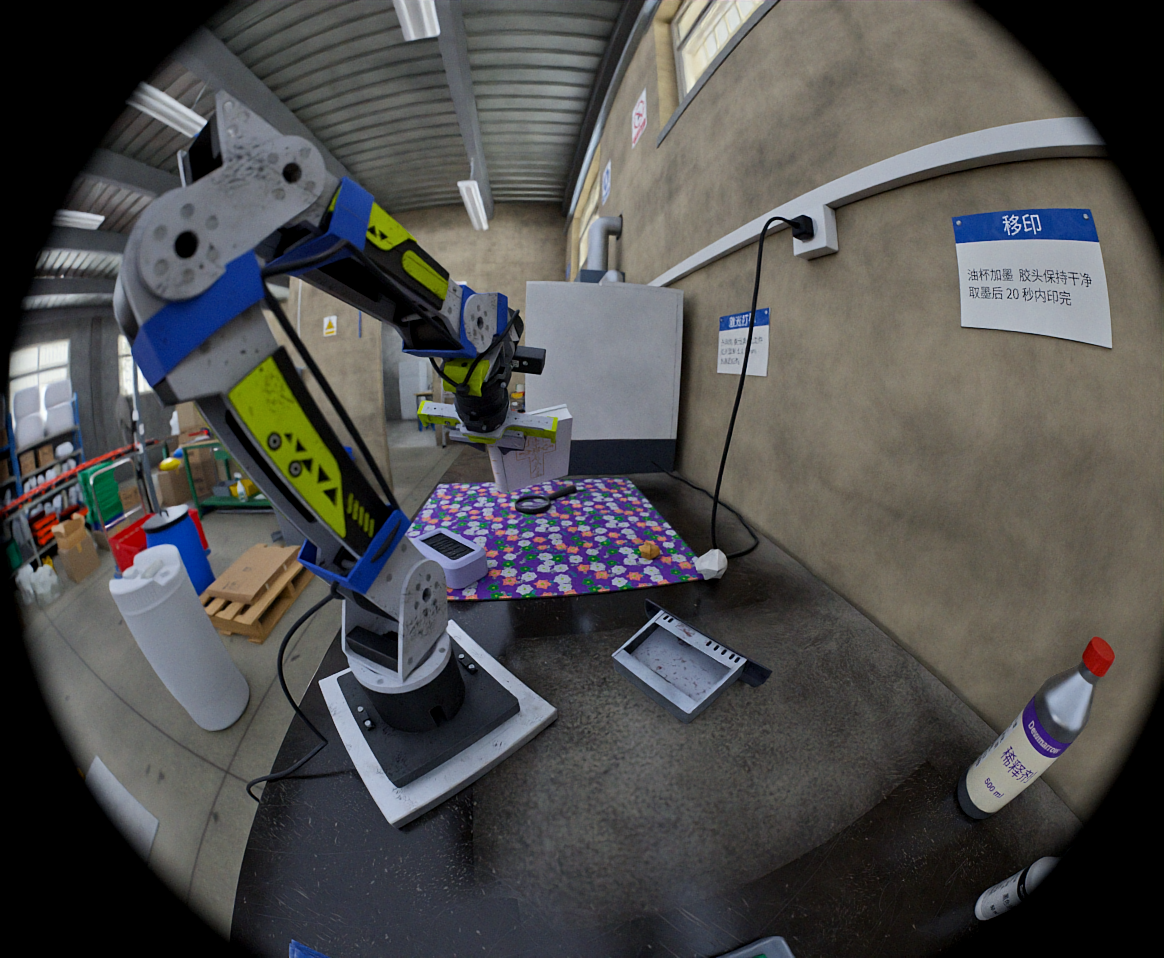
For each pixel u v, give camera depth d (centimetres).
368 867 9.1
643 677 30.3
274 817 8.8
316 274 15.1
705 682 31.0
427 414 40.6
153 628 33.4
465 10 63.5
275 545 156.8
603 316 90.1
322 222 10.2
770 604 44.5
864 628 36.3
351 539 16.0
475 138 210.5
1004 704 13.6
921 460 32.5
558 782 20.9
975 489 24.2
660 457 106.0
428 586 23.3
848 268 39.6
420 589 22.3
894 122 18.8
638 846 15.1
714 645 32.8
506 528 67.3
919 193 22.0
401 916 6.1
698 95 63.2
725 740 24.5
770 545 61.8
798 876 9.8
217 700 49.7
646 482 98.2
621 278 124.7
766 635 38.4
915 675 25.8
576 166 285.1
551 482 95.6
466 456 121.7
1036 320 12.8
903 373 34.1
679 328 95.1
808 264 48.1
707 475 94.5
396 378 769.4
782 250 53.8
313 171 8.2
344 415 14.0
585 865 13.5
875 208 30.3
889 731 20.2
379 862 10.0
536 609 44.2
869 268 35.6
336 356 242.7
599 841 15.6
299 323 381.2
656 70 82.8
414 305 18.0
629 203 144.9
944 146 13.3
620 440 101.9
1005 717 12.6
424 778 17.9
